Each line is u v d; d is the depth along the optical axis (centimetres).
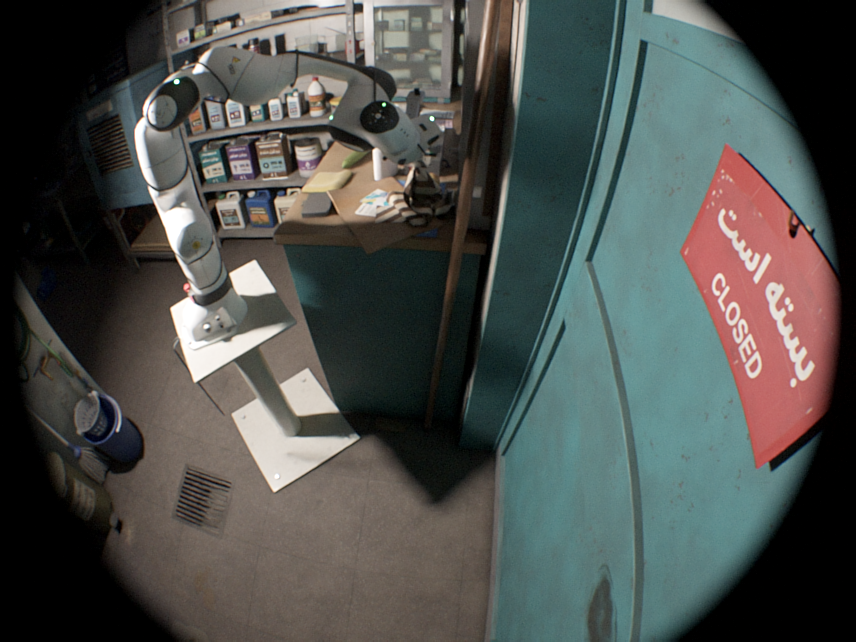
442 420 162.7
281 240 96.4
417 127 75.3
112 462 131.1
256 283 110.7
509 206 69.5
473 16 55.5
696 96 28.2
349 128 66.5
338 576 114.8
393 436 157.6
